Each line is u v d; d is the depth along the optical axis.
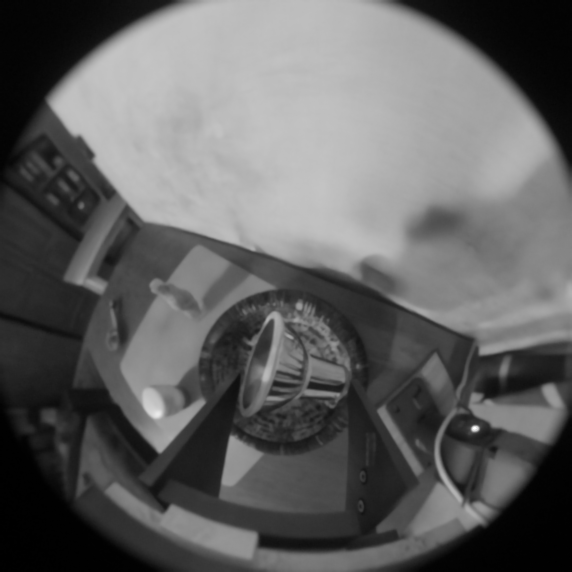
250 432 0.162
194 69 0.051
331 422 0.140
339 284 0.314
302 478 0.163
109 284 0.354
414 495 0.105
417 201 0.109
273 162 0.144
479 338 0.200
